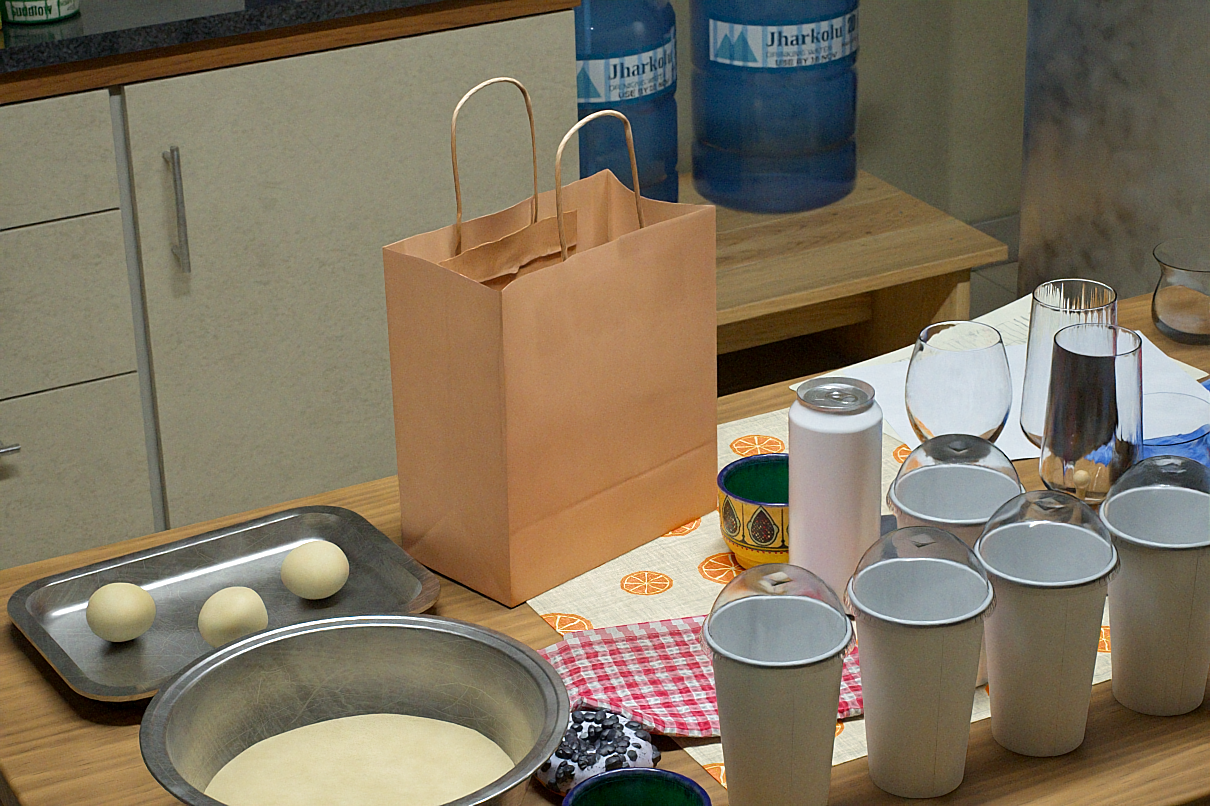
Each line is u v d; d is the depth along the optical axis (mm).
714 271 2020
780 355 4520
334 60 3491
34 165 3351
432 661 1738
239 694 1713
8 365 3429
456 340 1916
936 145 4721
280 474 3670
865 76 4599
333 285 3606
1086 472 1894
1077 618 1713
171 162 3393
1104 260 3893
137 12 3385
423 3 3495
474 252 1999
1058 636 1716
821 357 4508
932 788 1718
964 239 4150
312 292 3595
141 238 3453
